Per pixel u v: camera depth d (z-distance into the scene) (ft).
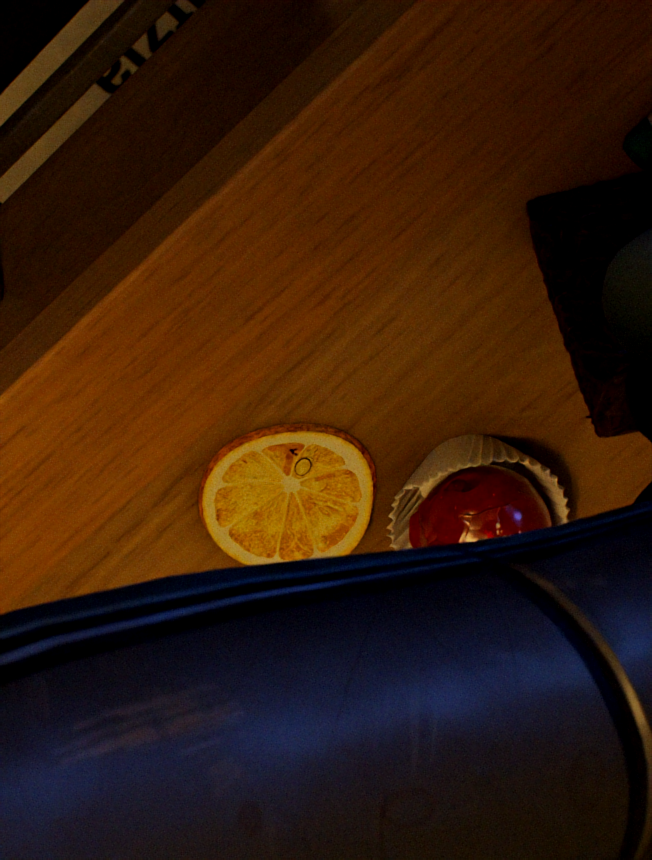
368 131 2.172
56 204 2.693
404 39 2.121
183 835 0.455
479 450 2.328
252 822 0.460
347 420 2.352
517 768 0.483
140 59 3.852
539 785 0.485
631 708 0.494
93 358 2.298
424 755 0.476
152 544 2.429
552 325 2.299
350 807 0.468
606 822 0.496
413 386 2.332
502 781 0.482
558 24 2.119
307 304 2.274
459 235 2.238
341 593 0.495
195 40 2.659
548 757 0.486
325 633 0.483
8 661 0.469
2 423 2.337
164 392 2.324
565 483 2.406
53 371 2.305
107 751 0.456
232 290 2.261
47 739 0.456
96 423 2.342
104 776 0.454
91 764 0.454
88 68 2.481
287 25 2.464
